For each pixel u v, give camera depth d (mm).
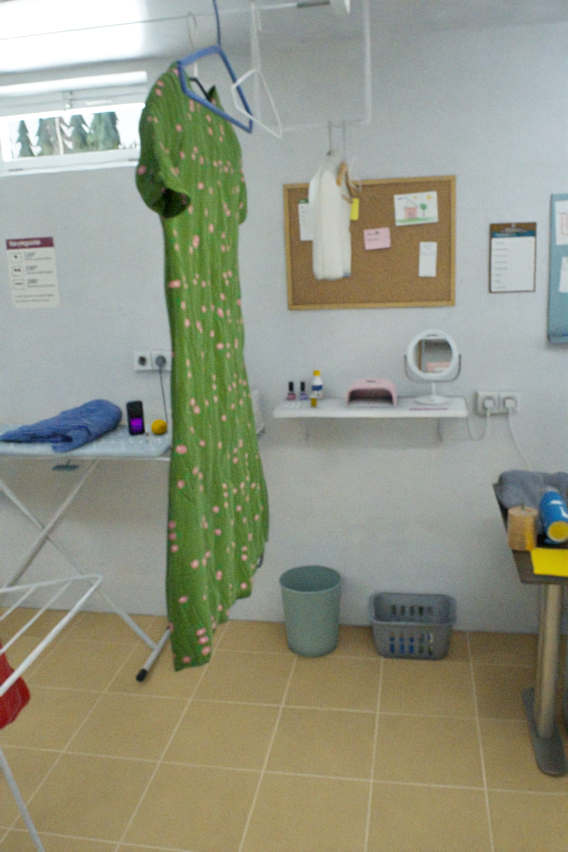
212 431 1270
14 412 3074
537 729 2275
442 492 2826
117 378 2953
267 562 3030
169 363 2850
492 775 2133
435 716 2422
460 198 2559
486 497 2800
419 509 2859
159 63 2629
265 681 2668
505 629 2915
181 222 1130
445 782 2117
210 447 1216
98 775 2208
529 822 1946
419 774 2155
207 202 1221
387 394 2725
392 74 2501
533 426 2704
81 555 3182
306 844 1915
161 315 2857
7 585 2875
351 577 2979
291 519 2965
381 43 2483
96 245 2836
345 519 2923
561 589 2133
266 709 2503
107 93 2855
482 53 2434
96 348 2938
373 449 2834
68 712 2527
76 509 3132
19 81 2735
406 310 2686
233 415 1367
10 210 2864
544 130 2457
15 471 3141
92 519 3129
